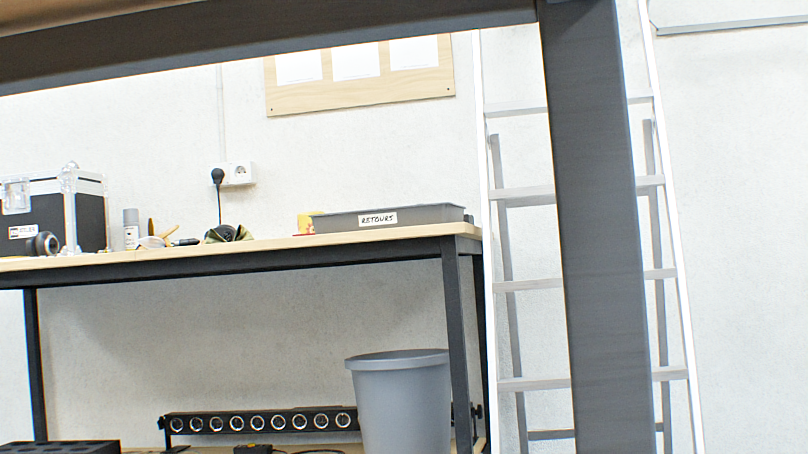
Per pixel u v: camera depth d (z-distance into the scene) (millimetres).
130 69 512
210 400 2843
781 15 2593
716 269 2589
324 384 2779
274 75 2852
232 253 2155
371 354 2354
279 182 2841
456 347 2043
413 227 2035
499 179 2329
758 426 2540
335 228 2125
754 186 2582
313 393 2784
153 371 2884
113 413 2902
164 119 2925
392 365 2118
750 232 2577
